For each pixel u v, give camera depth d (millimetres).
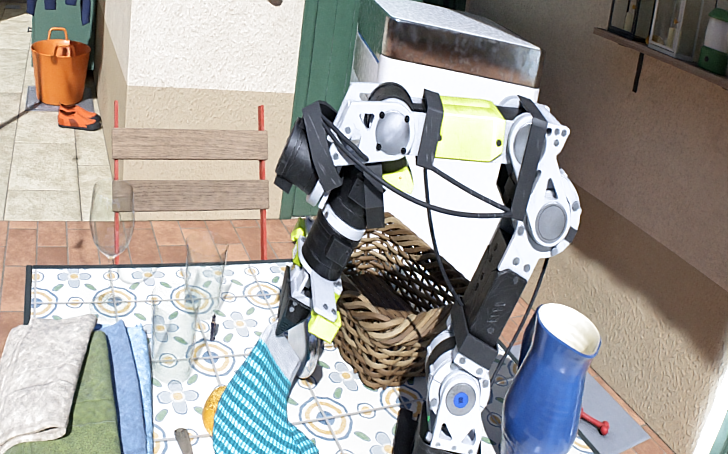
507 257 590
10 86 4497
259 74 2893
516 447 679
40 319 865
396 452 728
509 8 2778
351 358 878
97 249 2667
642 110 1996
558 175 546
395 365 836
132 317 942
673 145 1849
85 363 770
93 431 680
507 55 2142
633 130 2040
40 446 661
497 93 2183
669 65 1866
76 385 723
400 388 854
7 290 2298
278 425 705
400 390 850
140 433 701
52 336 797
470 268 2374
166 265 1087
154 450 712
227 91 2875
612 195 2141
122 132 1413
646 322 1937
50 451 658
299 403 813
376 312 819
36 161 3384
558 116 2456
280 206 3123
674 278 1822
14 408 695
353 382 860
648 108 1966
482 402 635
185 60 2782
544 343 654
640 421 1901
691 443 1678
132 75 2738
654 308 1904
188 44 2765
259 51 2861
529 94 2165
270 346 718
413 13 2395
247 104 2920
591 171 2258
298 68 2923
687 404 1716
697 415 1668
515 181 591
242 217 3083
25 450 661
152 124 2826
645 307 1947
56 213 2894
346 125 597
